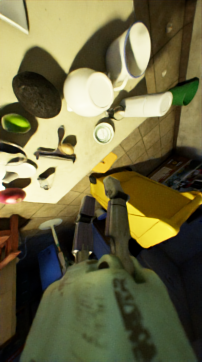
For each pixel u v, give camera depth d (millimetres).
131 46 247
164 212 913
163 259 3464
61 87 247
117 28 230
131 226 1076
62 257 1357
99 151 451
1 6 149
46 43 195
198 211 6654
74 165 430
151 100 267
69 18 190
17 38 176
